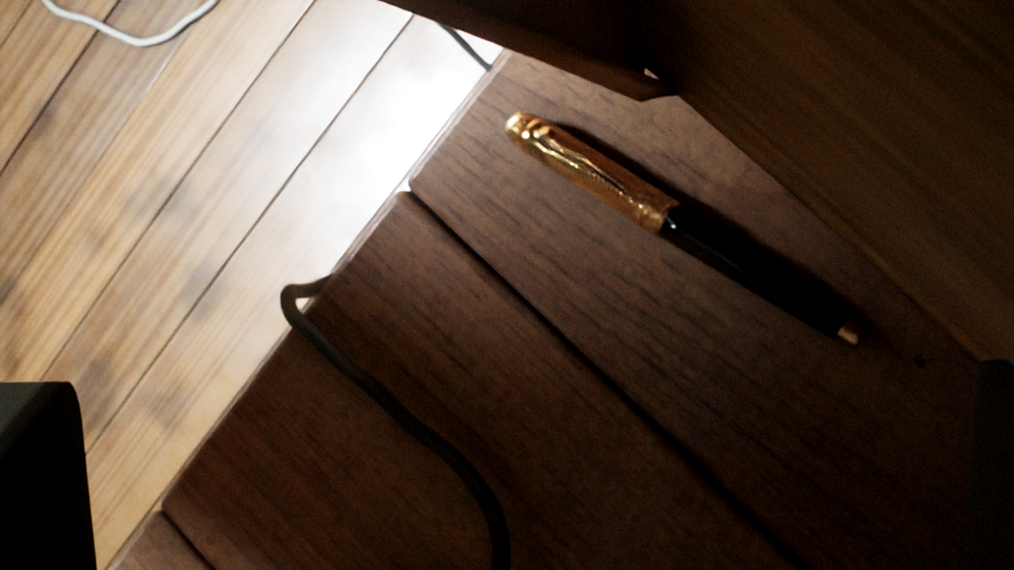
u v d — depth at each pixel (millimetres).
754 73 496
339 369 620
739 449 577
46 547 134
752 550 574
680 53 506
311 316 646
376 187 1484
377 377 634
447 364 622
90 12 1618
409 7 386
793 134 491
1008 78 466
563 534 602
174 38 1577
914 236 476
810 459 567
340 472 638
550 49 438
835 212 485
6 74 1657
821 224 569
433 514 622
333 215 1500
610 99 601
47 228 1628
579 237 604
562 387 604
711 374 583
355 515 635
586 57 449
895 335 558
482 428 616
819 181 487
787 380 572
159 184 1575
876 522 557
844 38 486
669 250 591
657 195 582
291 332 650
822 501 565
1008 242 465
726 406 580
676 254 589
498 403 614
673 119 592
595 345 600
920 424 553
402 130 1477
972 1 471
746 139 497
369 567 632
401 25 1481
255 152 1535
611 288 598
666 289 590
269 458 651
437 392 624
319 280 700
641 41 511
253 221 1533
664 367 589
